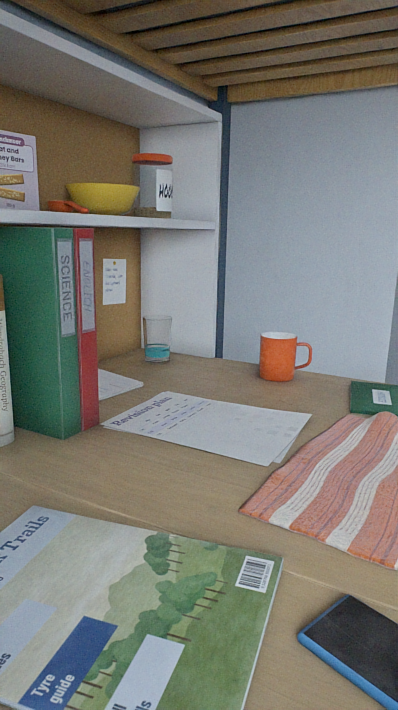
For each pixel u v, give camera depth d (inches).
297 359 69.32
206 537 20.86
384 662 14.46
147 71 53.29
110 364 47.44
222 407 36.23
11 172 30.99
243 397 38.73
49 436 30.68
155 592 17.24
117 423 32.81
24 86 35.37
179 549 19.45
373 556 19.55
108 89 35.68
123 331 51.22
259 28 43.35
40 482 25.09
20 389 31.05
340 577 18.60
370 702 13.64
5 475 25.76
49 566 18.49
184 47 49.32
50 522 21.17
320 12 39.97
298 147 63.42
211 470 26.74
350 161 60.83
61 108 39.99
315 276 65.75
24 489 24.39
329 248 64.15
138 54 48.23
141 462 27.49
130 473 26.22
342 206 62.34
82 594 17.12
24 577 17.90
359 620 16.02
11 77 33.32
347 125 60.16
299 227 65.44
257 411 35.35
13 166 31.03
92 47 45.81
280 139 64.29
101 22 42.83
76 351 30.08
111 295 48.69
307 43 48.33
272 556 18.98
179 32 44.59
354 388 40.50
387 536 20.97
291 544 20.51
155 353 47.36
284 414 34.54
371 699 13.73
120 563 18.68
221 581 17.76
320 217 63.89
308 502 23.43
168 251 50.33
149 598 16.97
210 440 30.42
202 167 46.71
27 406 31.07
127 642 15.18
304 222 64.99
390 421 32.37
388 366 68.86
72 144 41.55
